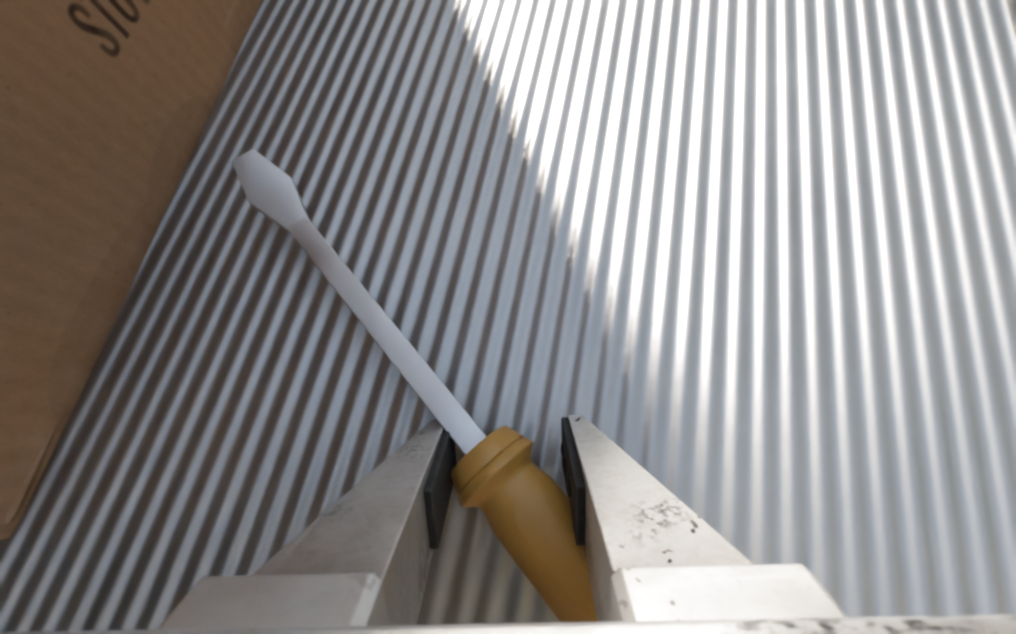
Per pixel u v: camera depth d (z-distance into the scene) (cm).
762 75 17.3
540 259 15.2
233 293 15.7
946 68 16.7
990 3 17.7
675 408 13.2
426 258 15.6
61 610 12.5
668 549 6.8
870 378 13.0
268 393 14.3
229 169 17.8
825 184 15.4
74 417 14.6
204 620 5.5
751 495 12.2
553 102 17.7
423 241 15.9
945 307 13.6
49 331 13.6
